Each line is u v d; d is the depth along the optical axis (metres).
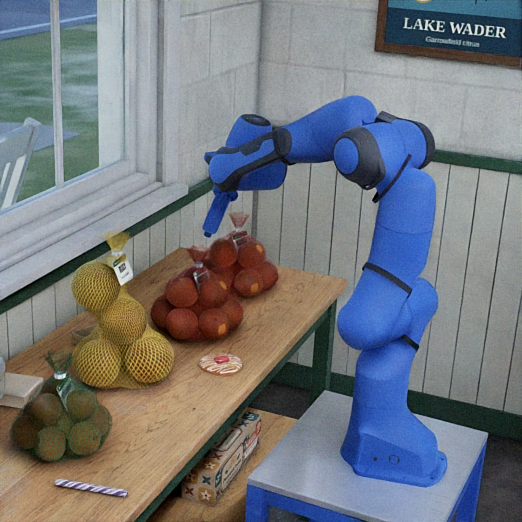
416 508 1.898
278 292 2.581
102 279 1.991
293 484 1.954
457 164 3.185
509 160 3.122
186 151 2.955
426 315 1.956
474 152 3.173
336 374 3.625
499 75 3.064
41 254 2.291
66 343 2.240
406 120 1.906
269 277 2.554
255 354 2.234
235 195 2.328
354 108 1.888
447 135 3.189
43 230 2.348
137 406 1.988
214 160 2.121
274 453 2.057
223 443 2.534
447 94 3.146
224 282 2.292
